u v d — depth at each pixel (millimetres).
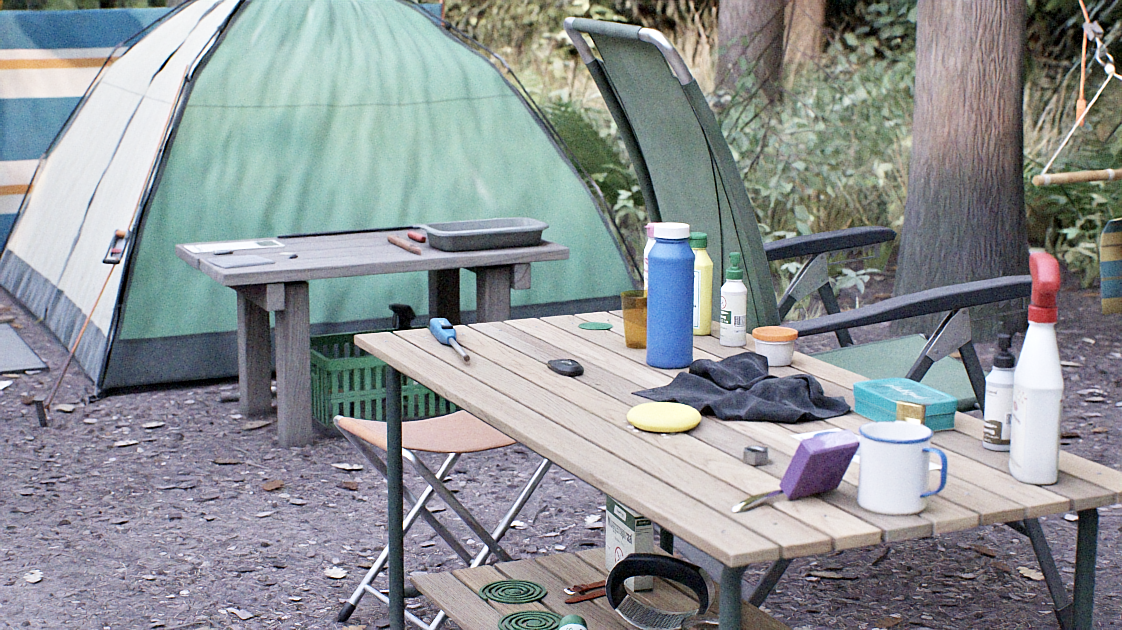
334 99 5653
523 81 9791
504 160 5804
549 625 2878
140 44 6252
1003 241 5862
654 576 3109
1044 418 2214
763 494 2150
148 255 5239
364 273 4597
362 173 5614
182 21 6106
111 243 5133
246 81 5546
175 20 6161
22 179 6976
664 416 2453
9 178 6964
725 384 2661
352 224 5545
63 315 5736
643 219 8226
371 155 5642
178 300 5265
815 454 2118
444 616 3262
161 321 5235
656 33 3031
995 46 5755
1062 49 12196
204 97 5455
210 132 5437
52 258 6080
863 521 2092
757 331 2844
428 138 5740
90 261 5674
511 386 2699
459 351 2859
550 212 5813
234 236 5374
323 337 4981
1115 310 4845
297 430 4631
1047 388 2206
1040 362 2214
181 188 5339
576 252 5797
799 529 2063
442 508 4151
